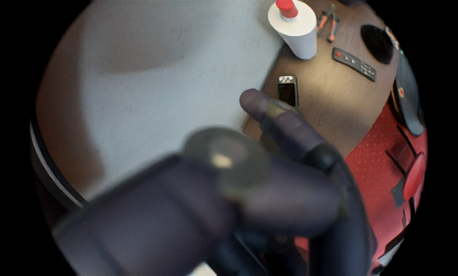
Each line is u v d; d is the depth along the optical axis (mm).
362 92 234
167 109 188
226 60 215
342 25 159
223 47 185
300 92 371
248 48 234
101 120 104
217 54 188
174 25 100
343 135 331
